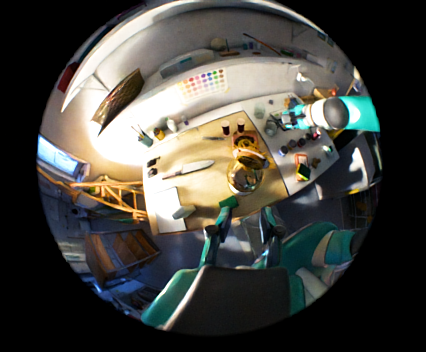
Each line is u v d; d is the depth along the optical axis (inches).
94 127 16.33
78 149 16.90
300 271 5.19
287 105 22.62
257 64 16.79
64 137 9.49
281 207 40.02
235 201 18.24
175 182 23.09
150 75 14.28
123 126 21.96
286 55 9.10
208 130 25.78
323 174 30.35
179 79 10.92
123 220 37.14
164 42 9.06
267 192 18.20
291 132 20.77
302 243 7.71
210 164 22.20
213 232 3.37
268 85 23.13
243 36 10.01
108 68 7.78
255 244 30.60
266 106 24.79
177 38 9.10
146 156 27.90
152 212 21.81
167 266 39.36
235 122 24.93
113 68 8.53
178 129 27.98
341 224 20.95
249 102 26.39
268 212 4.08
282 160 19.39
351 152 12.46
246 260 34.59
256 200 18.24
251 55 9.51
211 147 23.99
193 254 40.73
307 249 6.87
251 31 8.57
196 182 22.05
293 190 16.83
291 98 22.99
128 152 31.56
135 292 18.96
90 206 14.89
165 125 28.29
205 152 23.90
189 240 43.94
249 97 26.85
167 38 8.48
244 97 26.59
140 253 35.61
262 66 17.27
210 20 6.48
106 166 31.97
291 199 39.78
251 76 20.16
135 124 23.46
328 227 6.69
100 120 10.53
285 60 8.96
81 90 6.52
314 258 5.30
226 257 37.37
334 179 22.99
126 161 35.30
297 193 39.74
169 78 10.44
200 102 25.10
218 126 25.55
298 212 36.42
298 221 34.79
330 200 30.96
